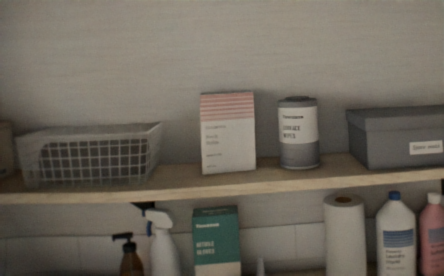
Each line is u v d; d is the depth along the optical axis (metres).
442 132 0.868
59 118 0.990
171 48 1.024
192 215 0.918
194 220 0.905
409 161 0.860
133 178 0.862
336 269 0.904
